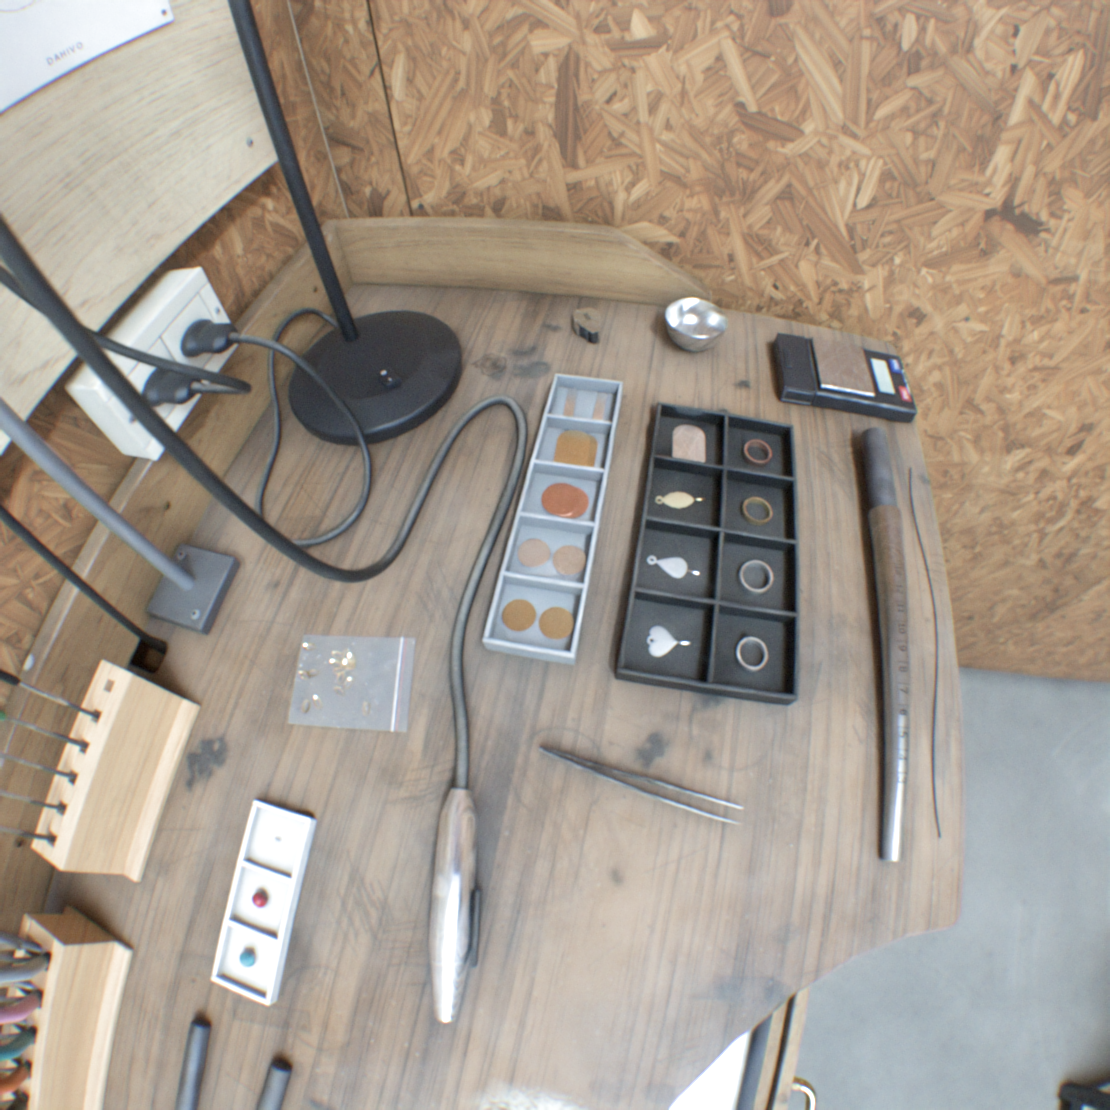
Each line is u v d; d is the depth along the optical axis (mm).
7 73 141
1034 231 363
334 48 370
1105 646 950
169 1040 197
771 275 500
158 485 339
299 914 248
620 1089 198
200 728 304
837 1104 694
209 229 350
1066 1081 580
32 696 242
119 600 313
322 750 300
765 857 261
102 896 240
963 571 843
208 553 360
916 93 311
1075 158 293
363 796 286
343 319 433
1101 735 1043
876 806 270
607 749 299
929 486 387
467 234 475
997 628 986
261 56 245
